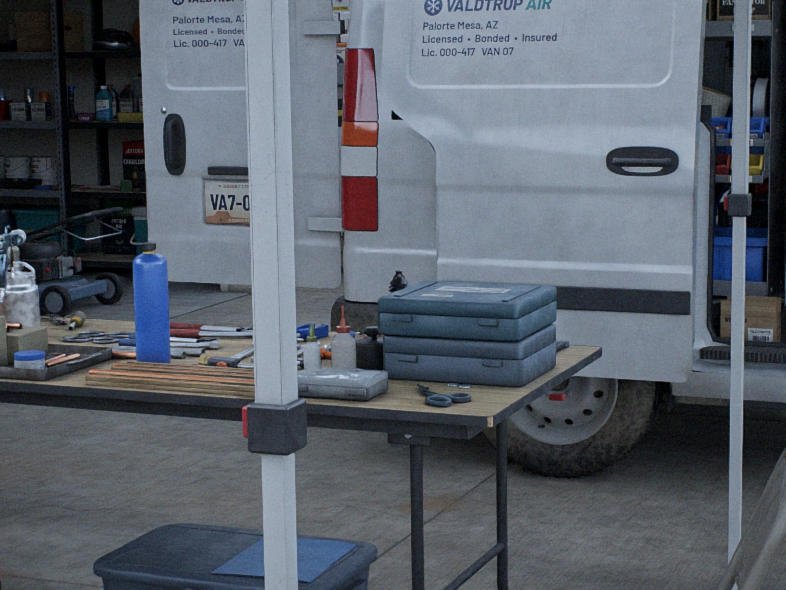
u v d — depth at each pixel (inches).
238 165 234.60
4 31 438.98
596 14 201.24
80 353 147.46
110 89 425.74
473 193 207.16
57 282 360.35
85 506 208.22
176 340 152.40
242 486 216.37
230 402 129.12
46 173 431.94
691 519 198.36
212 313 356.97
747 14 147.77
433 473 221.32
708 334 211.97
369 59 220.05
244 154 233.99
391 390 131.02
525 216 204.96
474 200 207.22
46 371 136.98
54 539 194.48
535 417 219.34
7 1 437.31
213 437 243.74
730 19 213.15
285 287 65.02
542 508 203.95
